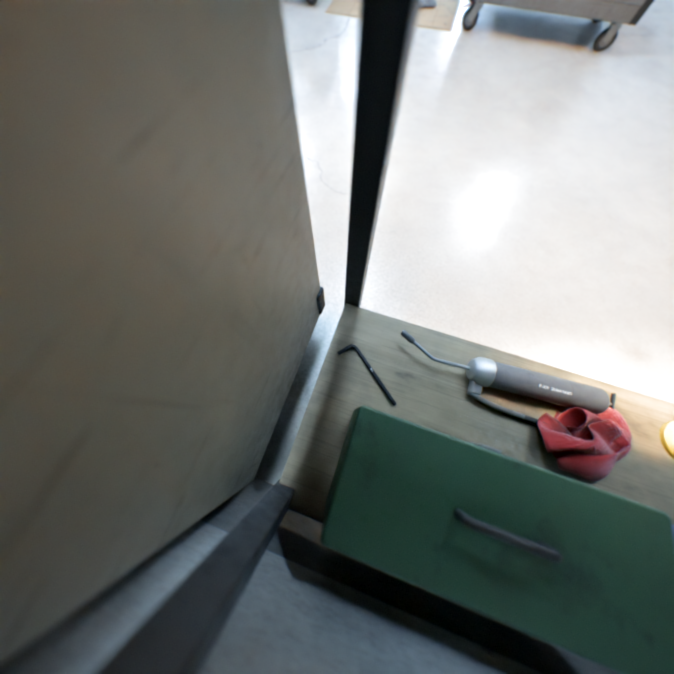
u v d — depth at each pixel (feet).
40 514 0.434
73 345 0.402
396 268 3.029
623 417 1.728
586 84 4.422
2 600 0.418
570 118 4.075
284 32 0.653
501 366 1.674
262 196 0.789
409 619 1.138
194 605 0.570
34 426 0.385
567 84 4.423
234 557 0.772
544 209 3.368
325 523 1.087
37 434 0.392
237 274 0.789
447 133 3.942
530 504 1.106
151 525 0.761
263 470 2.250
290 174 0.920
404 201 3.422
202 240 0.601
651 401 1.767
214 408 0.914
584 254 3.101
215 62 0.489
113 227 0.405
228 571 0.707
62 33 0.290
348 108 4.177
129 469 0.603
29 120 0.287
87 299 0.401
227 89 0.536
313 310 1.957
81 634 0.643
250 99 0.610
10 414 0.352
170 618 0.523
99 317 0.427
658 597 0.993
